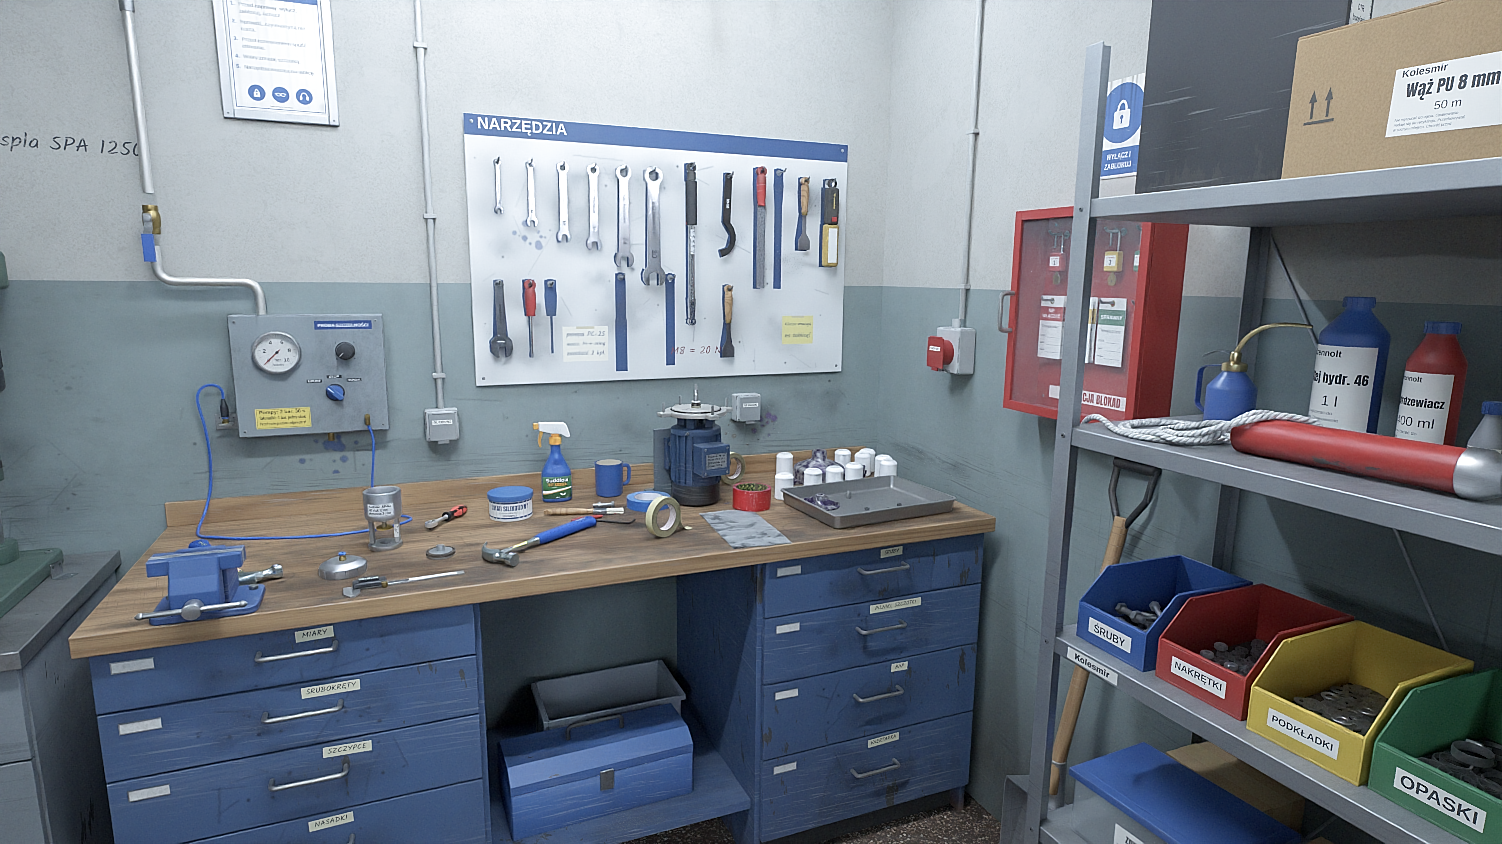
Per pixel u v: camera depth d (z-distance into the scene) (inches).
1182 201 46.53
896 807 92.31
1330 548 57.22
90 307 75.23
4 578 67.86
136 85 72.15
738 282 99.37
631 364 95.80
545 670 98.46
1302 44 41.33
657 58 91.62
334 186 81.31
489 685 96.04
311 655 63.01
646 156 92.45
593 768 79.32
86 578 71.79
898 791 88.92
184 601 56.53
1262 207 43.95
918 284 100.56
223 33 75.38
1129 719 74.48
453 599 65.60
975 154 89.34
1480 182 33.75
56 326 74.48
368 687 65.08
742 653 83.16
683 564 73.11
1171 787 57.27
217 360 79.86
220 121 76.76
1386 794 40.14
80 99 72.48
